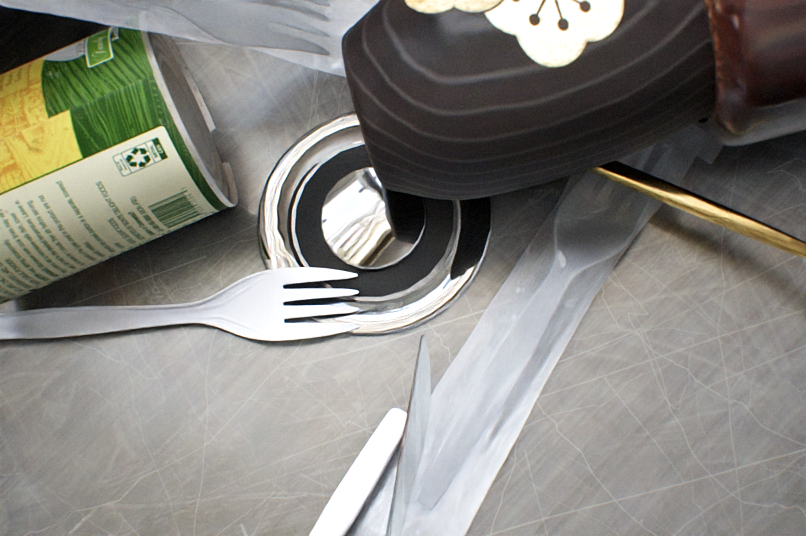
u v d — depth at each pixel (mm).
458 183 339
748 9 308
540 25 316
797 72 316
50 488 391
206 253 406
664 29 318
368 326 390
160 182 353
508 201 397
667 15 318
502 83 318
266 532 377
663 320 379
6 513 390
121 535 383
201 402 392
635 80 321
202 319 396
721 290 379
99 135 345
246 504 380
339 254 396
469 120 322
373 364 387
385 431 373
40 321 401
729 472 363
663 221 387
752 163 389
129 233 367
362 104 331
